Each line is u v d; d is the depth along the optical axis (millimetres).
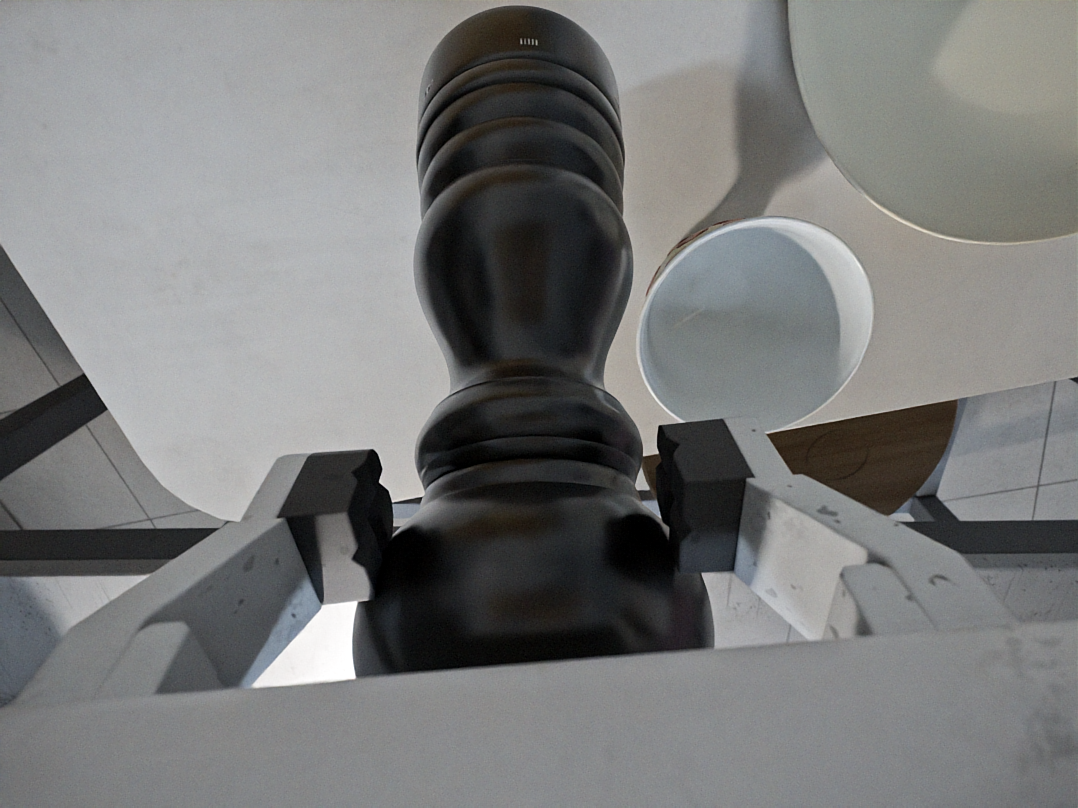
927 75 195
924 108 199
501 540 82
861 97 195
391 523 99
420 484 288
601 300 122
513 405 99
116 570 401
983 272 231
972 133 202
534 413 98
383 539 95
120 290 247
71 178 227
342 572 84
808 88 187
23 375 1109
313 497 81
